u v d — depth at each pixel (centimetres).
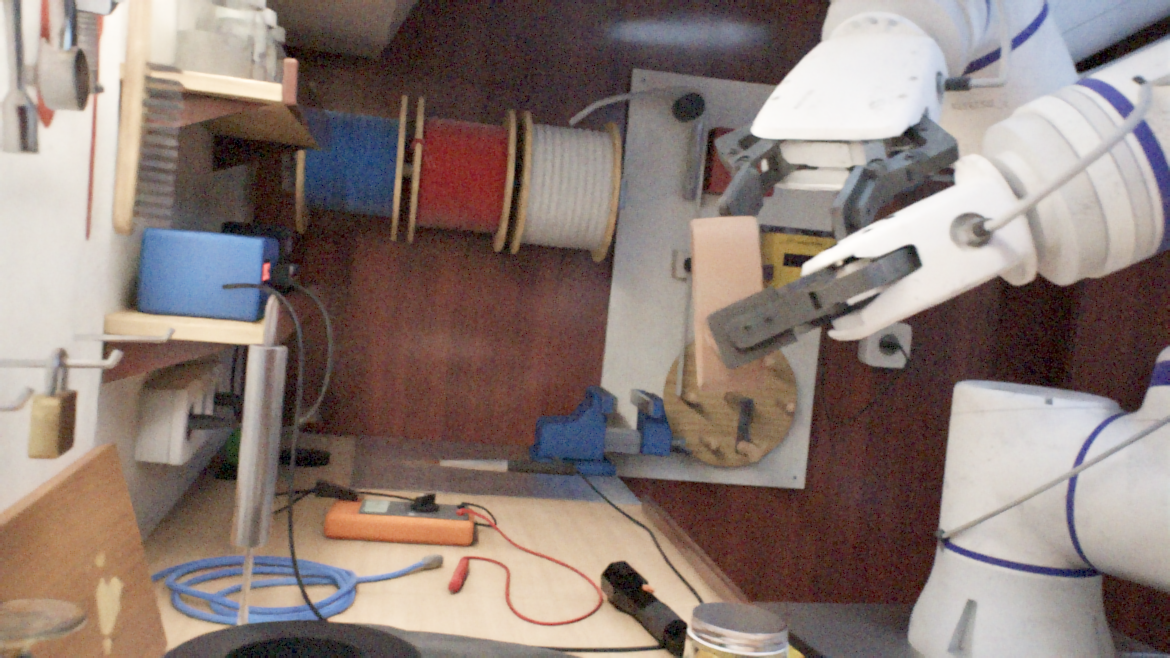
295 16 165.6
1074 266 61.0
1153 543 105.8
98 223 88.5
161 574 113.5
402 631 97.2
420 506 135.5
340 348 198.2
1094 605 119.8
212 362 136.6
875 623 132.2
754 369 62.7
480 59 198.7
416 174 173.4
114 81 90.2
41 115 73.1
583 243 186.3
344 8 155.3
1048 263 64.2
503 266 202.0
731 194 69.2
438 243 199.8
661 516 150.9
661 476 208.4
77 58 63.3
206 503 144.0
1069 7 106.4
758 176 71.9
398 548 130.9
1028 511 116.2
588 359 205.9
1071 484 112.0
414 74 197.0
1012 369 220.1
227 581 114.3
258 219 194.4
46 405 66.8
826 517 216.0
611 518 155.6
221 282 103.0
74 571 77.6
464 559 124.7
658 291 205.8
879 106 69.7
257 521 67.1
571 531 146.3
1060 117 60.0
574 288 204.5
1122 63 62.1
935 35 76.0
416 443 196.4
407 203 198.4
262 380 66.5
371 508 134.9
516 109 200.4
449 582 116.7
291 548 100.1
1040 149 59.6
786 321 59.3
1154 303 208.8
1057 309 220.7
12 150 54.6
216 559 119.3
